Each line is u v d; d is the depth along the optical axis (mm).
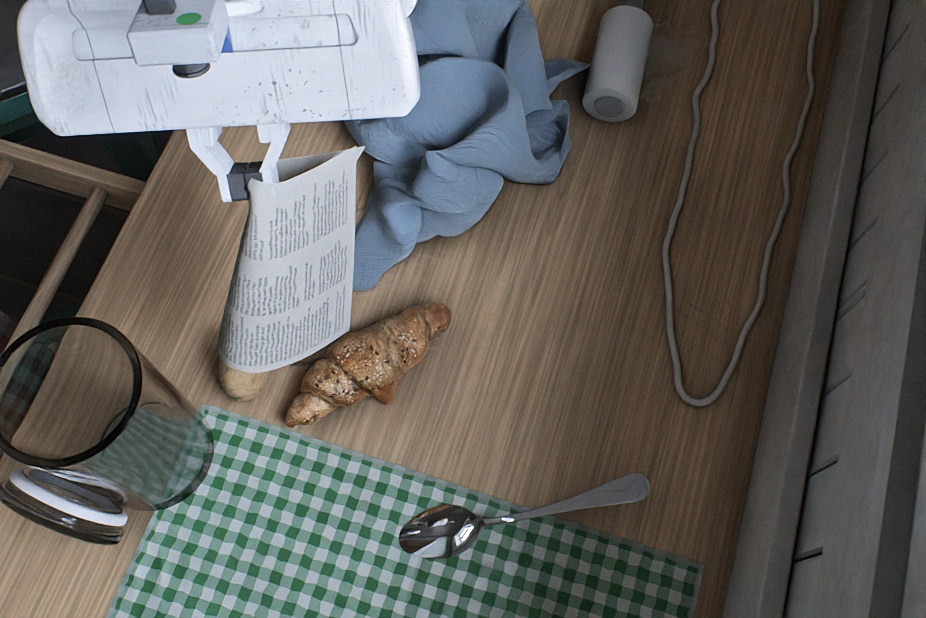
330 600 695
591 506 704
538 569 706
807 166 849
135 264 803
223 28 391
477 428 749
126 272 800
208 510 721
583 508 706
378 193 802
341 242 574
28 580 700
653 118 868
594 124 864
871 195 704
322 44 448
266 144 852
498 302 793
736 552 707
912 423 486
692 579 704
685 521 722
